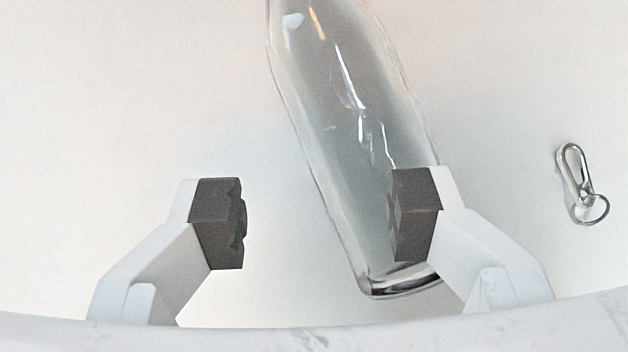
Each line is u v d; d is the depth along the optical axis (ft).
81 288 0.881
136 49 0.843
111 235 0.869
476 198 0.832
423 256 0.314
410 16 0.816
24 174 0.873
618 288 0.187
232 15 0.831
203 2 0.832
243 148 0.846
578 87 0.807
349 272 0.851
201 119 0.846
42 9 0.848
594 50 0.800
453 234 0.272
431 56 0.819
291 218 0.850
